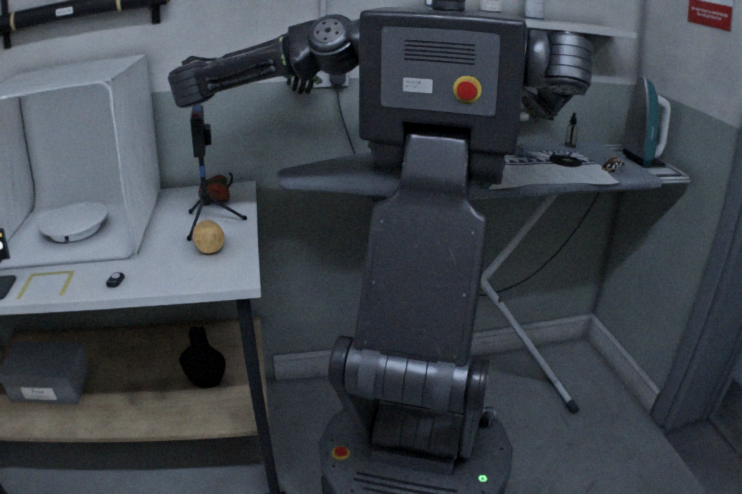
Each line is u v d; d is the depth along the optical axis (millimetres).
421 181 969
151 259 1191
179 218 1391
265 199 1673
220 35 1422
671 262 1662
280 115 1565
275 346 1926
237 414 1418
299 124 1590
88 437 1280
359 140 1650
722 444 1572
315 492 1516
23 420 1295
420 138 973
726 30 1256
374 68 917
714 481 1430
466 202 961
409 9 928
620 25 1635
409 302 972
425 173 967
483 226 952
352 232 1785
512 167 1472
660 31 1558
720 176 1392
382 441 1323
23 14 1182
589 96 1734
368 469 1311
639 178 1438
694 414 1668
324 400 1889
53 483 1420
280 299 1842
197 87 1054
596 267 2076
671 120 1588
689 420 1678
